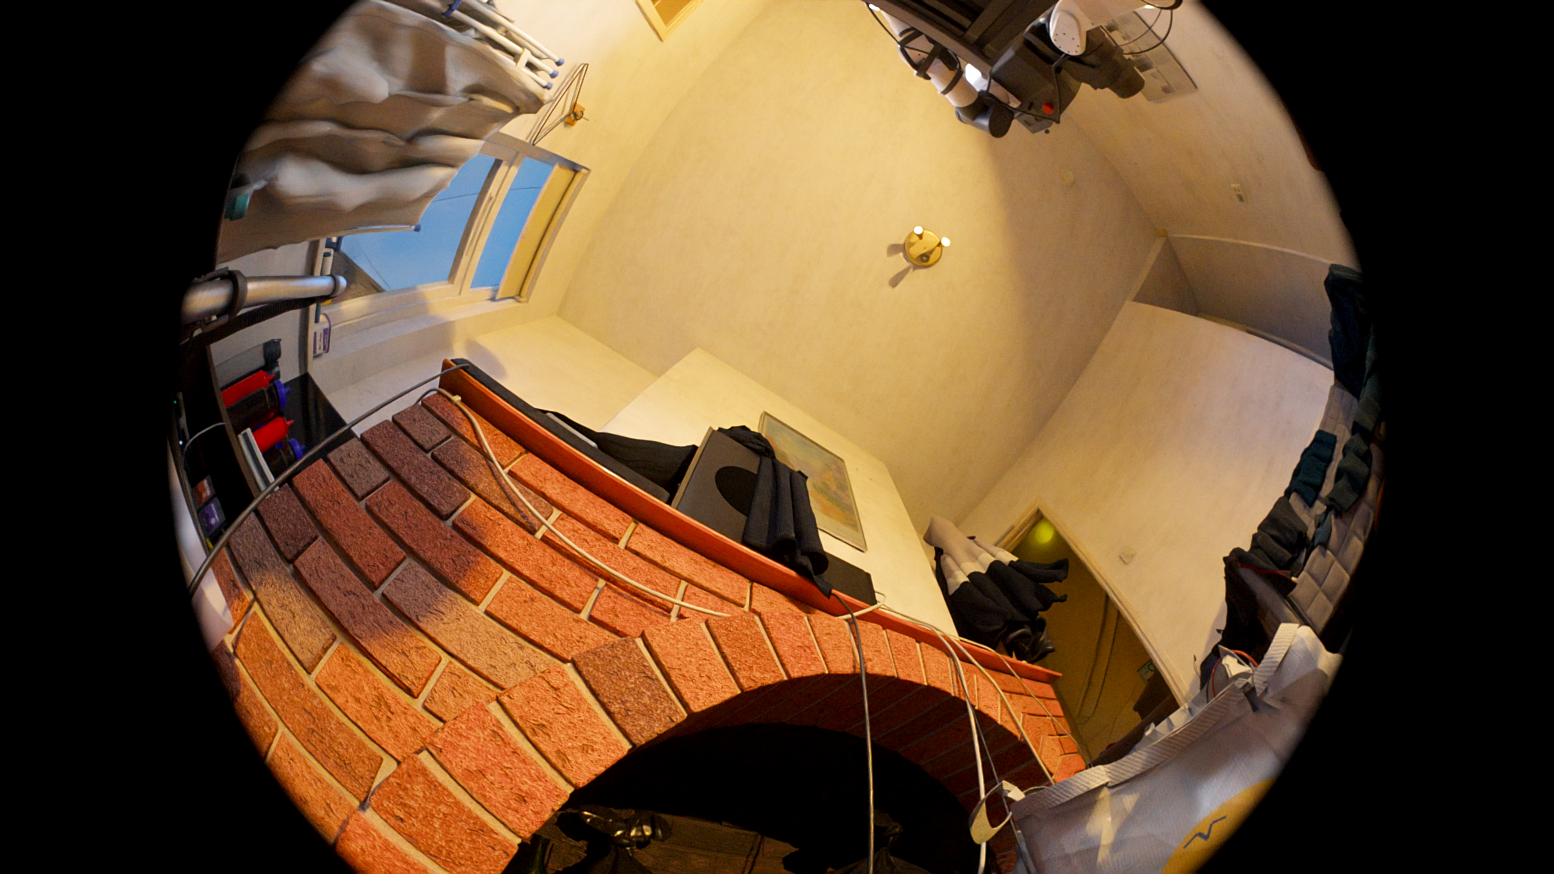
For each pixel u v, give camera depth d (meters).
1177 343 1.497
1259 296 1.000
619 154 1.687
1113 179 1.681
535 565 0.416
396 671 0.187
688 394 1.707
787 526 0.719
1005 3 0.157
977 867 0.355
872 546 1.518
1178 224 1.465
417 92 0.213
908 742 0.558
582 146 1.350
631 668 0.302
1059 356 2.298
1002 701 0.545
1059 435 2.326
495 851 0.087
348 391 0.761
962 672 0.549
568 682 0.252
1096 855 0.053
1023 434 2.550
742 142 1.865
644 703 0.278
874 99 1.703
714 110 1.770
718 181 1.972
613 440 0.691
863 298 2.239
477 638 0.288
